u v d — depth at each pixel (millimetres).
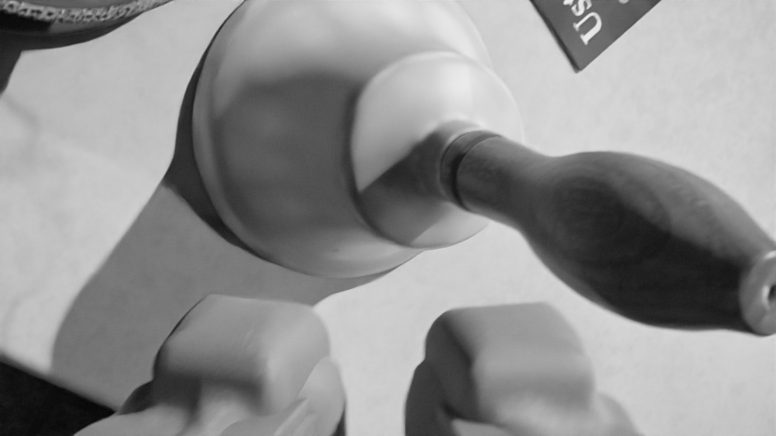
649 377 356
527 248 330
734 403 372
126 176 282
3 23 259
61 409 1239
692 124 342
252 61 275
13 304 278
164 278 291
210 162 283
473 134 232
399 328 320
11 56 266
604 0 320
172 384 115
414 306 320
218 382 113
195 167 288
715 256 160
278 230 287
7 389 1212
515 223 208
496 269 327
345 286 311
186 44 280
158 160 284
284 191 274
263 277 301
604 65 326
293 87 266
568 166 192
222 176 283
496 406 112
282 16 277
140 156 282
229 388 113
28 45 267
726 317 160
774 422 380
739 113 347
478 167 222
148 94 280
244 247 297
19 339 281
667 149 340
